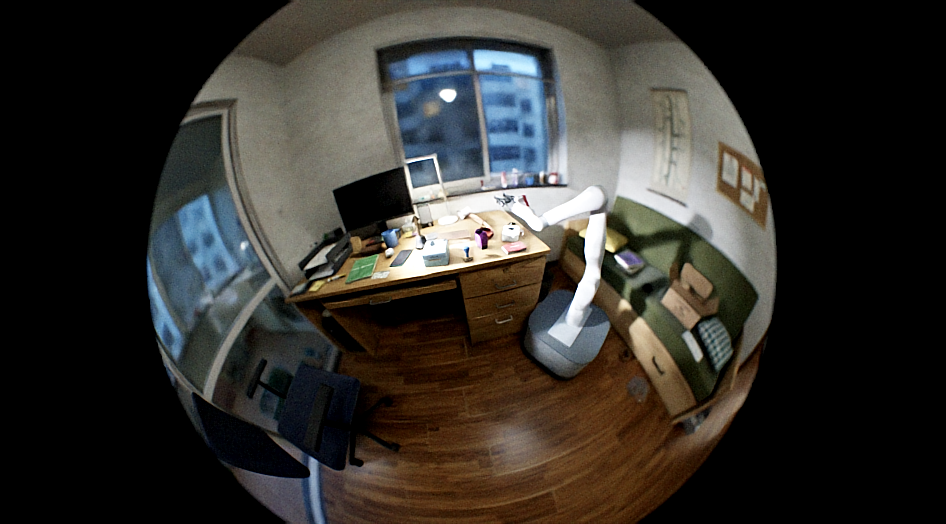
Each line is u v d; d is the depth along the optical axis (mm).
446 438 607
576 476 257
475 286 767
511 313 938
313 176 868
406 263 755
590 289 617
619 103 707
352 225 994
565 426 539
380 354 1111
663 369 416
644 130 633
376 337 1194
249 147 312
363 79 566
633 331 734
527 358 964
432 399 817
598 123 877
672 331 420
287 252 763
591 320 790
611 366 727
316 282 716
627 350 737
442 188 1031
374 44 393
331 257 758
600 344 654
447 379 926
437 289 740
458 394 834
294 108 499
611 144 987
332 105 616
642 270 845
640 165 866
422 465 464
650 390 449
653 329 564
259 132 342
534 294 875
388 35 364
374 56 471
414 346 1161
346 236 940
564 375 739
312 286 706
